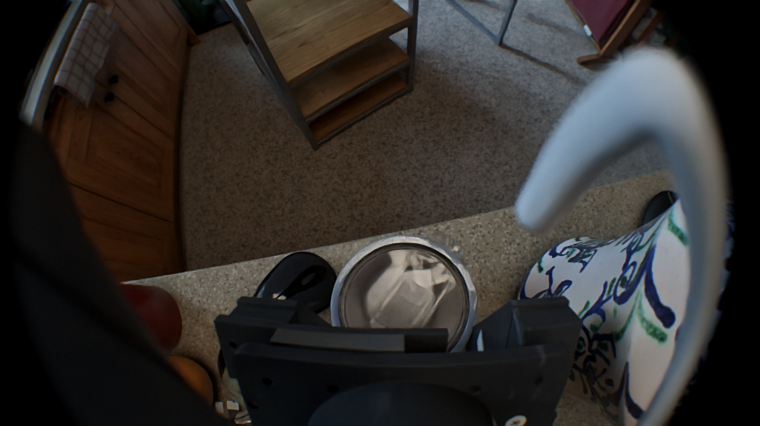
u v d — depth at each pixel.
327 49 0.871
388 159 1.289
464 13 1.403
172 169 1.184
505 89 1.321
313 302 0.270
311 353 0.088
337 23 0.891
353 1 0.910
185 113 1.422
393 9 0.890
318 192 1.282
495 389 0.082
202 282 0.310
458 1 1.452
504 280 0.290
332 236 1.243
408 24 0.909
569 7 1.425
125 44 0.845
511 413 0.083
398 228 1.232
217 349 0.295
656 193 0.291
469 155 1.269
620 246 0.150
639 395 0.082
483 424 0.072
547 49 1.359
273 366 0.086
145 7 0.942
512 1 1.064
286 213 1.275
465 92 1.329
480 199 1.231
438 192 1.248
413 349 0.098
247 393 0.091
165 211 1.092
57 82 0.465
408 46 1.047
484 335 0.151
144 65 0.989
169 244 1.081
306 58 0.869
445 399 0.076
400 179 1.269
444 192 1.246
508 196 1.225
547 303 0.111
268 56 0.725
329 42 0.876
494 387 0.081
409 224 1.232
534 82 1.322
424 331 0.099
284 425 0.092
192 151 1.371
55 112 0.535
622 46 1.296
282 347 0.091
